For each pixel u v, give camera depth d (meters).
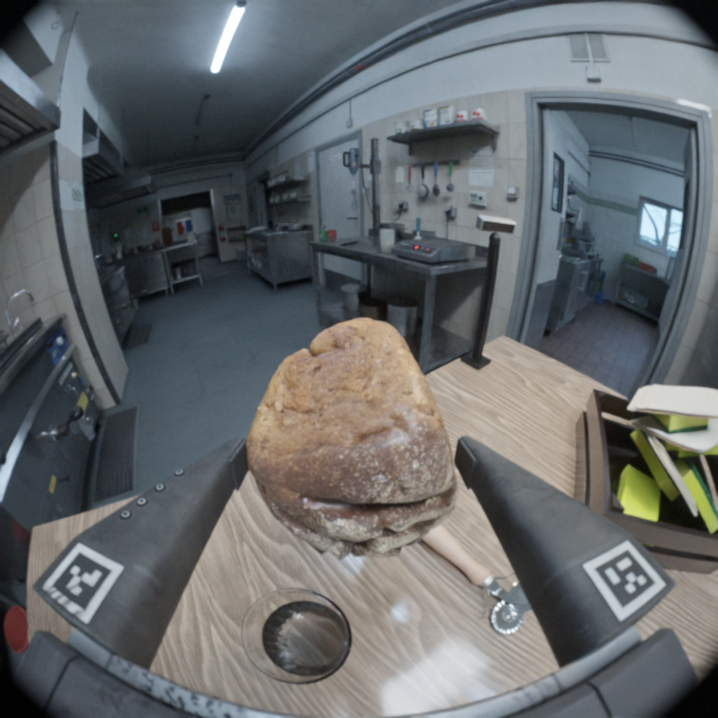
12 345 0.618
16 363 0.596
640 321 3.132
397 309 2.101
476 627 0.192
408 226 2.340
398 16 1.121
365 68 1.866
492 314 1.919
